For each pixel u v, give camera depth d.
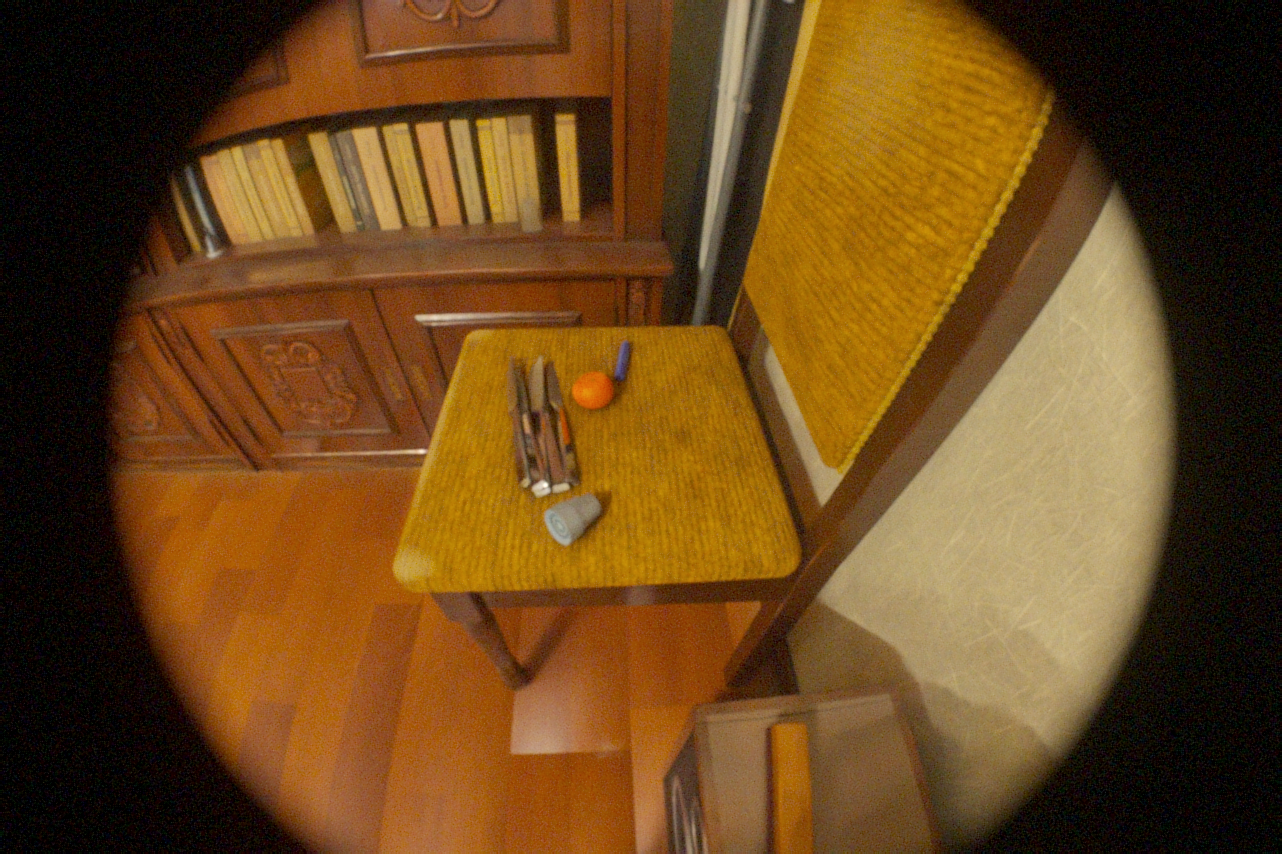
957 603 0.388
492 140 0.742
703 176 0.904
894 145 0.321
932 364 0.316
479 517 0.495
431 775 0.695
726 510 0.508
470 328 0.860
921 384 0.327
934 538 0.422
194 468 1.085
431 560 0.462
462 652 0.841
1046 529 0.296
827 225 0.420
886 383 0.350
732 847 0.314
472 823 0.651
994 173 0.240
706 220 0.908
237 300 0.769
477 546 0.473
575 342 0.717
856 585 0.571
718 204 0.759
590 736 0.752
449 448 0.562
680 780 0.555
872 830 0.317
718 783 0.345
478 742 0.736
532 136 0.746
